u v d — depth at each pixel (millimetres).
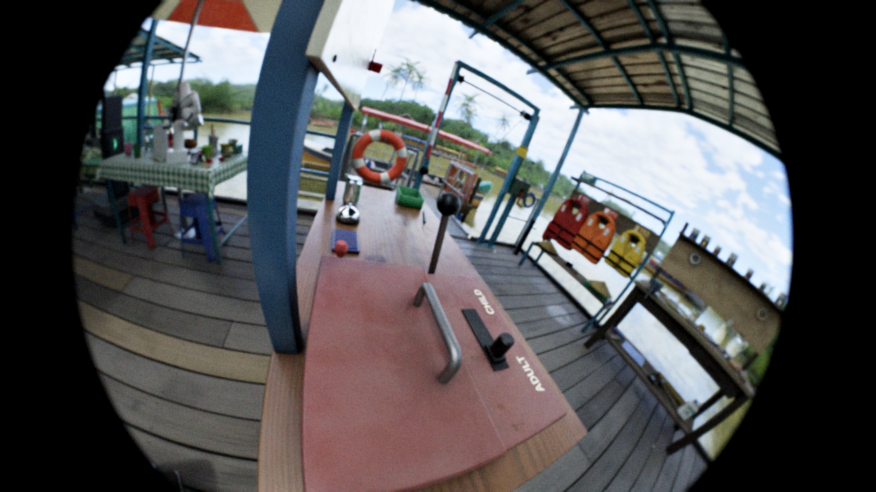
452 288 293
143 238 861
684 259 1223
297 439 158
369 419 108
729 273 779
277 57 96
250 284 1159
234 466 335
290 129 128
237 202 1871
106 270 459
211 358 651
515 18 1437
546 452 209
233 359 719
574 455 723
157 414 273
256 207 147
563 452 208
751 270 556
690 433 509
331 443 85
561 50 1639
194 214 943
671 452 545
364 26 183
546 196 3089
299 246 1724
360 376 134
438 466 90
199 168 821
